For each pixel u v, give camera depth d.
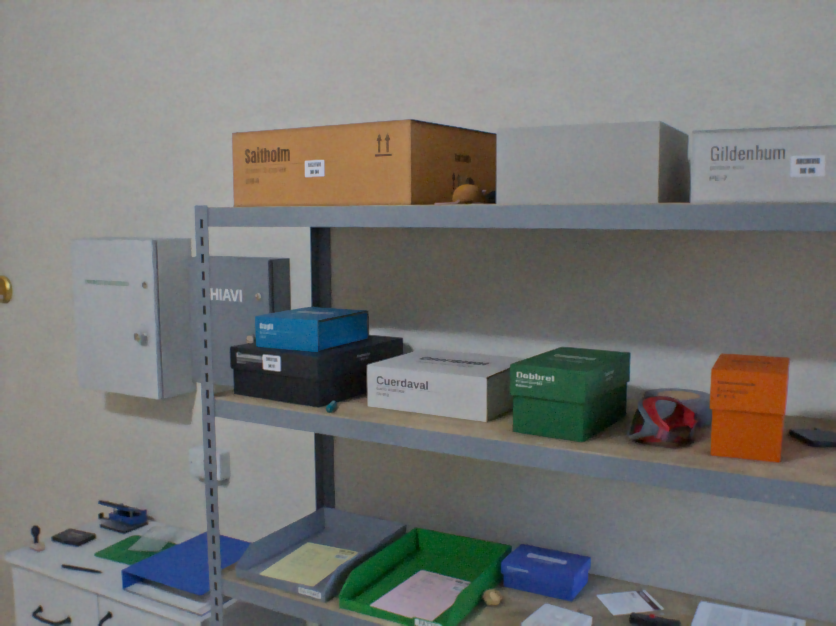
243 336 2.277
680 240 1.756
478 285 2.005
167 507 2.639
